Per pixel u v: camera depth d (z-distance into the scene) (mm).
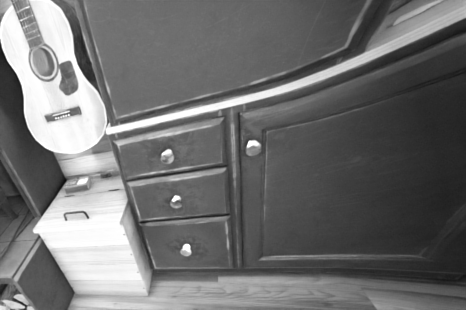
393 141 744
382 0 631
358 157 772
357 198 840
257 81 696
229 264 1118
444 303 975
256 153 777
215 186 907
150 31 683
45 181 1252
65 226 1078
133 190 997
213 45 671
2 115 1035
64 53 908
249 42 656
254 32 645
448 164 768
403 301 986
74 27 891
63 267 1285
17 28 905
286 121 737
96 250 1147
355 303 998
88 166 1333
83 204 1166
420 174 785
